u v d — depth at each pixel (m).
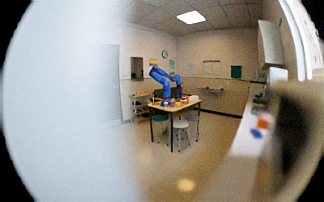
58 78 0.064
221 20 2.163
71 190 0.062
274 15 0.575
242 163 0.342
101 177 0.100
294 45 0.359
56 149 0.061
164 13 2.119
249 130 0.607
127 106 2.878
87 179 0.084
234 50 2.669
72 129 0.078
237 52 2.620
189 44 3.676
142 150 1.771
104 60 0.096
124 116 2.840
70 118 0.076
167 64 3.773
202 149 1.742
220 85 3.218
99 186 0.095
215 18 2.127
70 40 0.064
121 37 2.417
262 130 0.564
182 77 4.153
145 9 1.877
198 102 2.050
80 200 0.067
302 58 0.310
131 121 2.977
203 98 3.707
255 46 2.168
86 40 0.077
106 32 0.090
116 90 2.591
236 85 2.856
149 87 3.345
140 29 2.765
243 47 2.446
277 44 0.759
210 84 3.449
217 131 2.323
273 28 0.713
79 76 0.080
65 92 0.071
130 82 2.854
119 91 2.639
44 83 0.052
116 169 0.117
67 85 0.072
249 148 0.427
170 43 3.740
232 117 3.061
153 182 1.091
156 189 0.980
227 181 0.274
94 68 0.090
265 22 0.772
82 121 0.086
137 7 1.748
